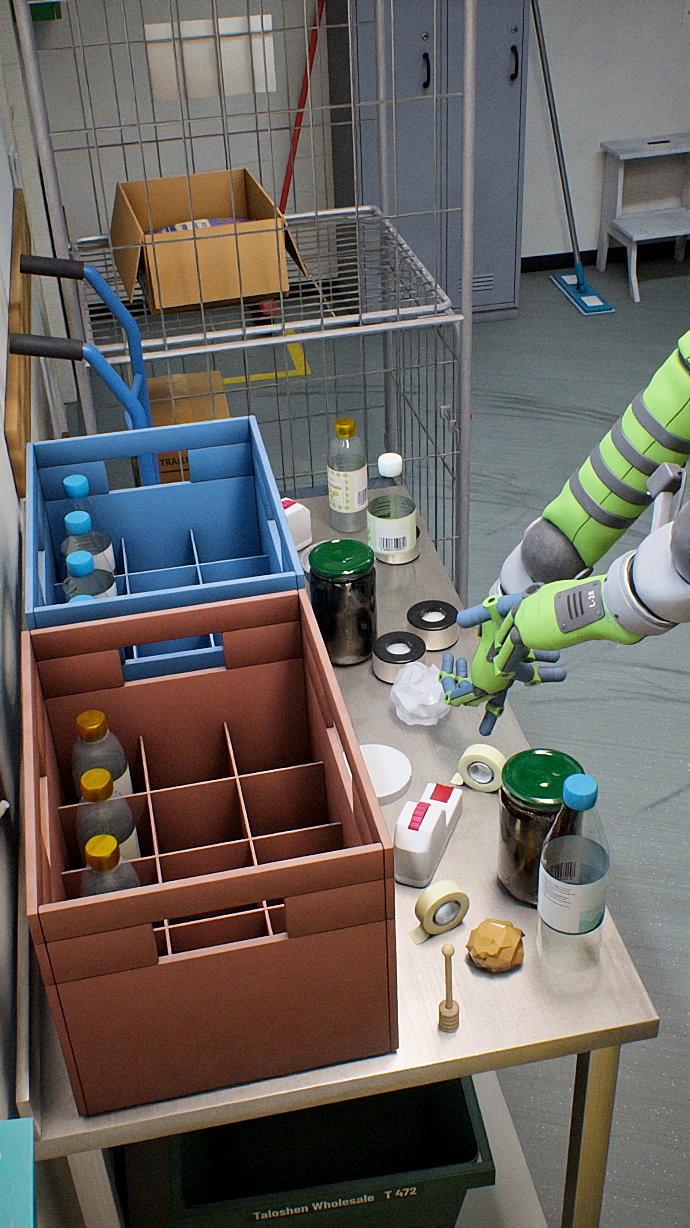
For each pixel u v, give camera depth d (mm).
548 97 4642
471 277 2595
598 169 5145
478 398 4391
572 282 5153
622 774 2856
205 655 1472
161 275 2572
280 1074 1233
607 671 3155
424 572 1926
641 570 954
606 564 3538
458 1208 1720
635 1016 1273
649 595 941
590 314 4924
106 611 1414
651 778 2843
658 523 999
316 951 1143
